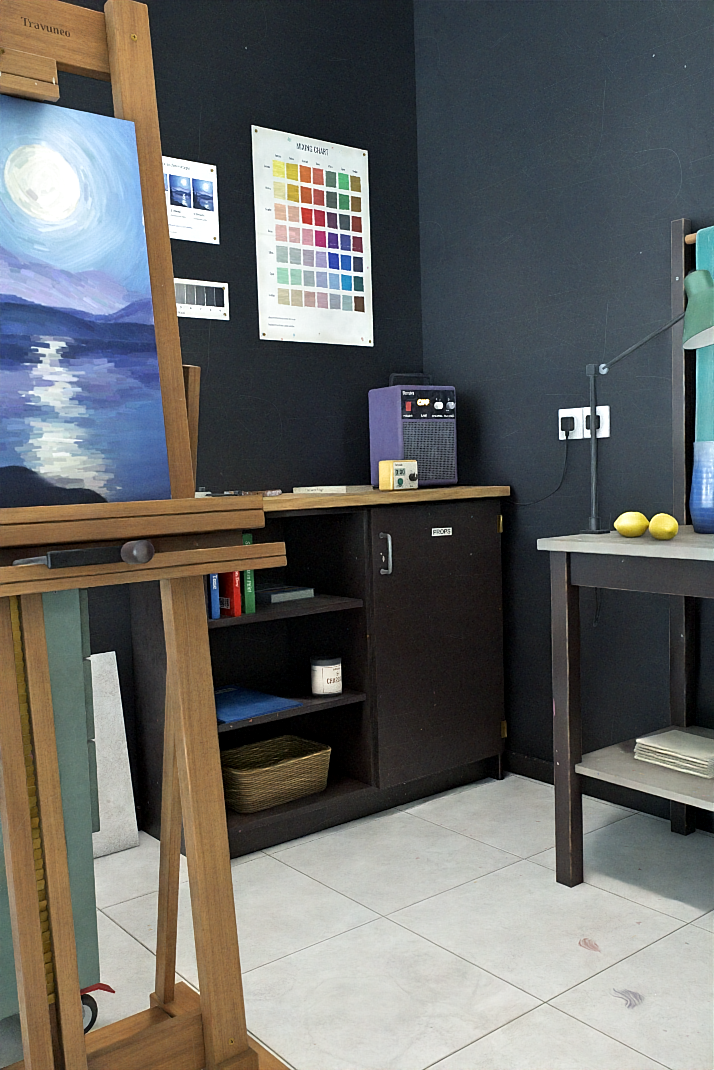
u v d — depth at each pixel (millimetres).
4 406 1100
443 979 1803
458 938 1957
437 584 2693
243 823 2360
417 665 2659
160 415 1219
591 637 2719
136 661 2551
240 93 2710
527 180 2777
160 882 1452
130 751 2586
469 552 2765
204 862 1240
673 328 2375
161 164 1265
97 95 2455
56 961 1119
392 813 2669
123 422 1188
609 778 2085
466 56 2925
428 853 2388
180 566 1118
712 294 1953
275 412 2826
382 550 2565
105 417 1174
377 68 3006
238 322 2737
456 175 2994
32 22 1199
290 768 2484
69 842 1587
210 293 2675
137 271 1213
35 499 1115
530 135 2756
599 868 2268
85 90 2435
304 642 2800
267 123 2769
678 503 2401
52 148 1156
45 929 1125
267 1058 1332
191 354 2650
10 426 1103
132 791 2497
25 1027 1101
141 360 1208
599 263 2605
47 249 1144
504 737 2888
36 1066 1097
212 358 2690
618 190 2541
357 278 2989
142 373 1208
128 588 2563
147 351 1214
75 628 1578
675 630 2419
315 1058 1576
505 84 2814
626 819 2568
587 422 2634
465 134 2951
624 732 2655
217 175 2676
